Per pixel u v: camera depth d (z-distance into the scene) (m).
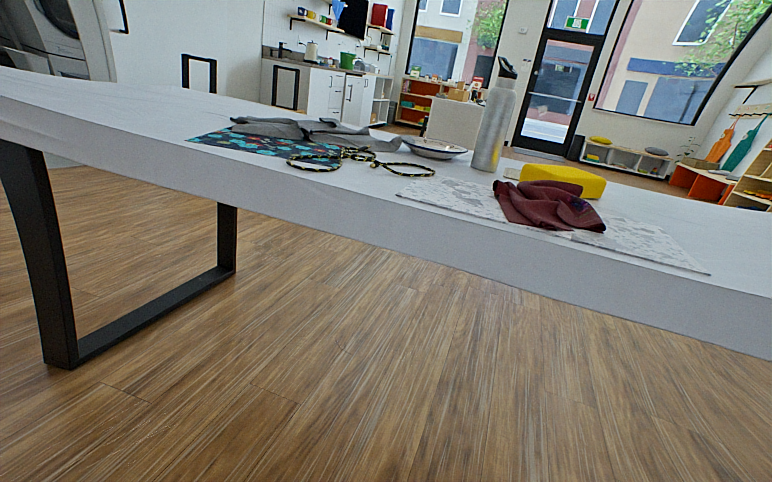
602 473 1.159
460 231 0.660
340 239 2.387
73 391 1.127
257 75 4.219
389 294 1.887
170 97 1.346
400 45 8.075
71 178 2.558
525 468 1.128
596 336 1.856
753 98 6.198
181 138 0.840
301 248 2.186
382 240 0.707
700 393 1.597
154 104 1.168
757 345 0.578
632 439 1.301
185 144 0.798
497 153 1.061
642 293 0.601
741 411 1.558
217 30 3.457
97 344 1.249
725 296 0.570
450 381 1.410
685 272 0.598
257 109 1.424
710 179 5.954
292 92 4.214
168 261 1.832
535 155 7.392
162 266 1.784
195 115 1.113
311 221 0.743
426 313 1.789
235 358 1.338
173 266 1.800
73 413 1.069
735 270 0.645
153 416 1.083
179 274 1.749
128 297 1.538
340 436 1.126
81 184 2.495
